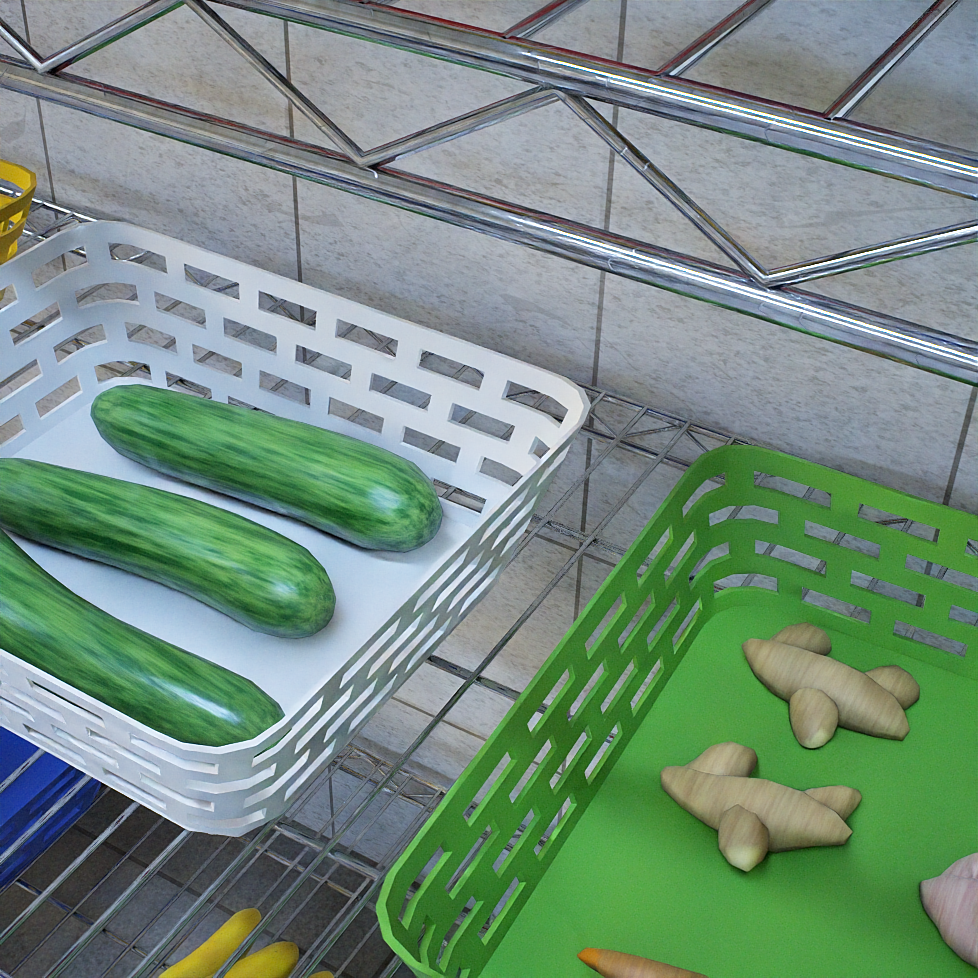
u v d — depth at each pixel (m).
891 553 0.650
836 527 0.658
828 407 0.780
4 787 0.596
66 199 0.999
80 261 1.026
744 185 0.737
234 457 0.706
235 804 0.548
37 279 1.060
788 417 0.796
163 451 0.721
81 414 0.786
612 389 0.847
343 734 0.601
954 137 0.671
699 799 0.575
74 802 1.036
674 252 0.229
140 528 0.664
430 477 0.726
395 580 0.691
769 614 0.679
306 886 1.214
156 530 0.662
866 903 0.557
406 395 0.933
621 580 0.601
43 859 1.228
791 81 0.696
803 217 0.730
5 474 0.689
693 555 0.658
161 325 0.784
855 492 0.650
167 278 0.774
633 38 0.726
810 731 0.609
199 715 0.587
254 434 0.706
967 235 0.201
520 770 0.544
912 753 0.616
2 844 0.967
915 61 0.661
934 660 0.655
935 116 0.670
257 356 0.758
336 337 0.732
